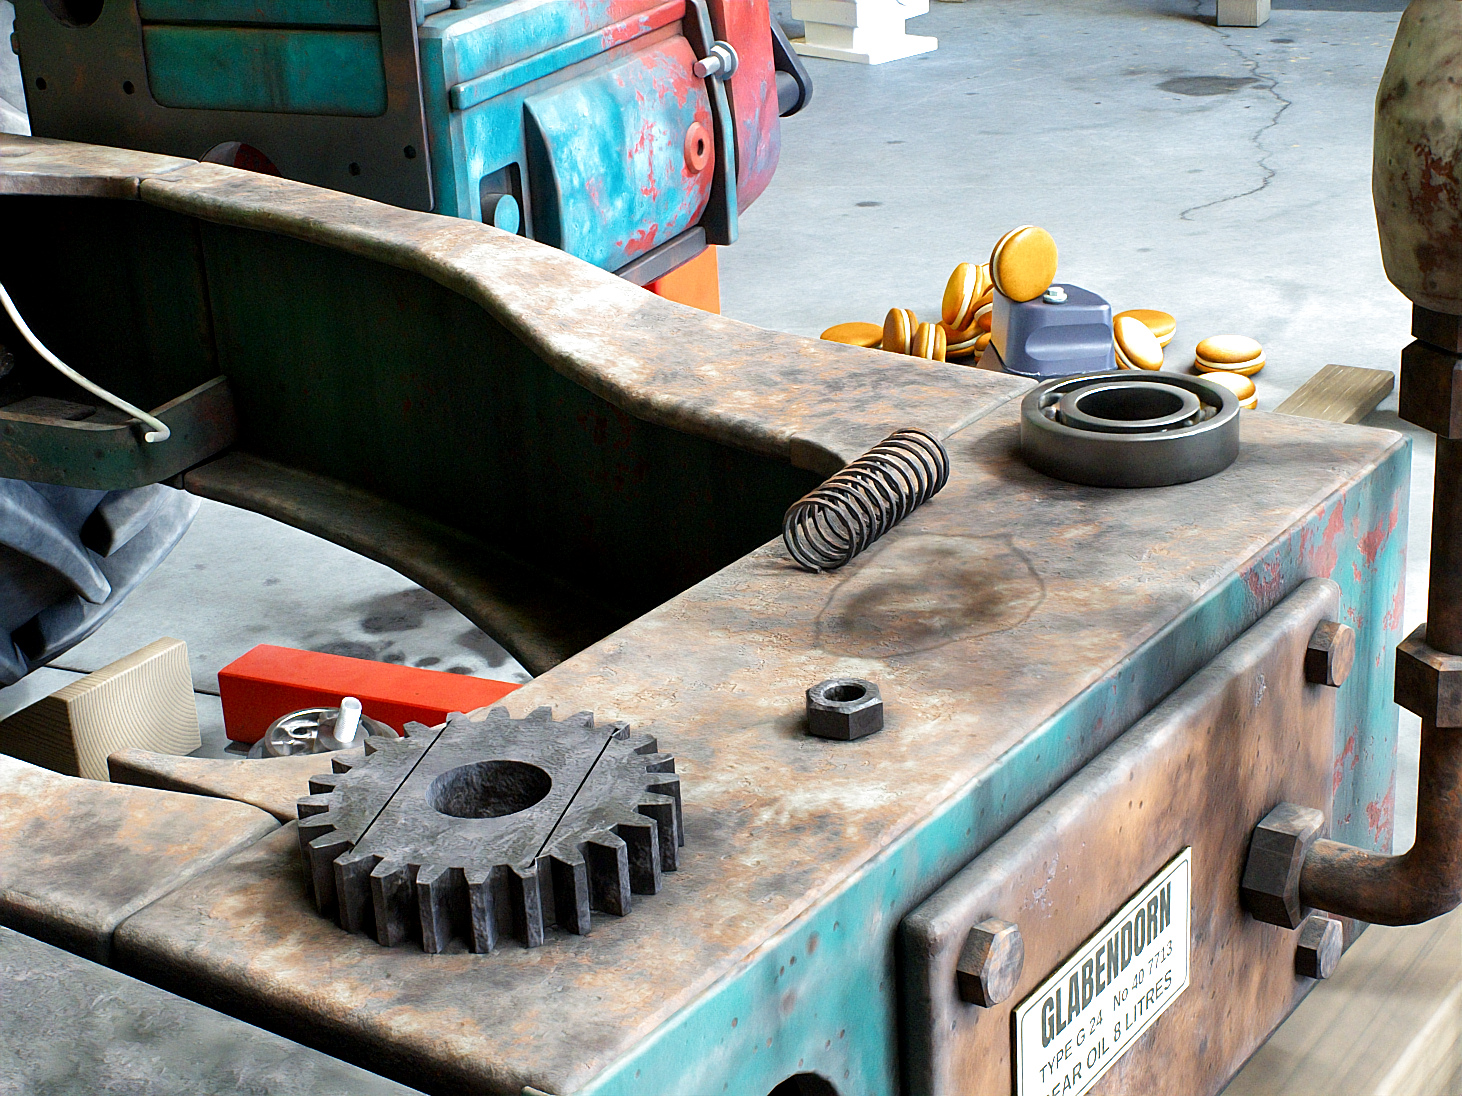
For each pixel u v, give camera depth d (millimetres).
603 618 1086
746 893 576
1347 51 4785
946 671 682
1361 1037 828
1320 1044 826
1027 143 4227
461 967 553
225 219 1135
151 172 1181
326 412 1186
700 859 592
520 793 609
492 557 1129
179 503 2131
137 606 2548
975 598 726
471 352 1101
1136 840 680
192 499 2135
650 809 582
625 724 621
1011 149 4193
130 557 2127
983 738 643
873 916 593
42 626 2134
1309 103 4387
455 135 1186
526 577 1113
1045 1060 653
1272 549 755
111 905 590
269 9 1201
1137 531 768
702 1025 539
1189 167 4007
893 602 728
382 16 1172
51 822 625
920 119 4446
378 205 1116
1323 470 808
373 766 608
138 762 657
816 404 908
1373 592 833
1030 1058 645
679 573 1058
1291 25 5057
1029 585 734
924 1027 606
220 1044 536
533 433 1090
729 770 634
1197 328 3214
